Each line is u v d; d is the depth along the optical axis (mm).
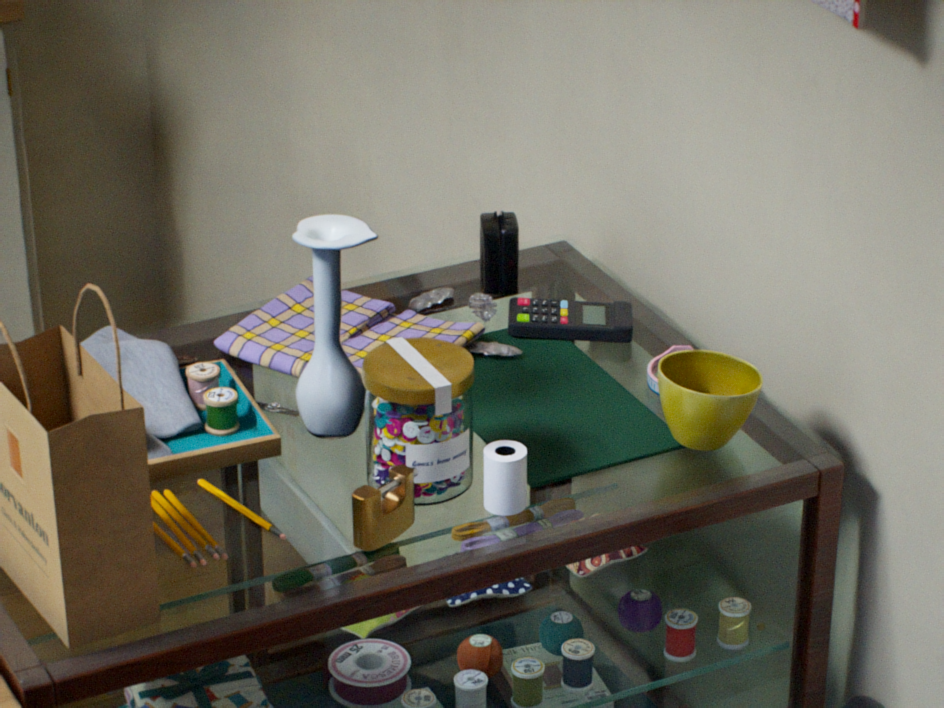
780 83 2539
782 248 2611
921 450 2476
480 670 2571
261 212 3919
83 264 4344
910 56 2335
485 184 3194
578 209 2988
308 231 2453
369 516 2350
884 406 2514
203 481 2466
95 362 2235
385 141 3436
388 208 3482
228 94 3922
